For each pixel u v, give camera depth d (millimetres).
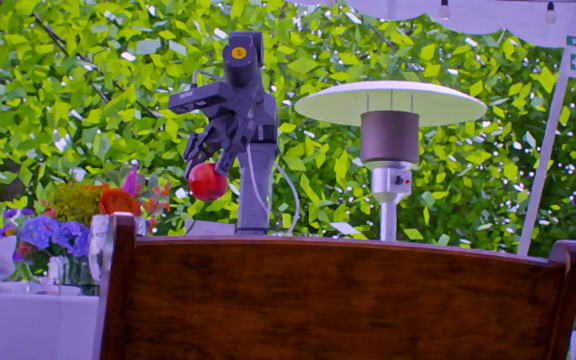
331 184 43262
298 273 1466
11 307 1985
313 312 1481
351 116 7430
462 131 34717
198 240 1448
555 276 1547
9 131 32660
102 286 1474
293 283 1468
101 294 1477
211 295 1463
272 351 1487
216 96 2705
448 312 1516
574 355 6463
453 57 43683
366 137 7027
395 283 1489
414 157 7012
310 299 1476
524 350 1562
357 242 1471
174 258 1449
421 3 6427
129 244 1433
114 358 1466
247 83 2798
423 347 1520
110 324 1455
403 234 40306
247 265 1457
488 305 1528
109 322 1454
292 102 33251
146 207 2697
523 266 1527
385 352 1511
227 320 1472
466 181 38607
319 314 1483
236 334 1477
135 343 1473
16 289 2558
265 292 1467
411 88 6719
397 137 6974
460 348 1534
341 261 1470
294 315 1479
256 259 1456
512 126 49310
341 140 34179
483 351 1544
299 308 1477
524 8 6676
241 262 1455
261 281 1463
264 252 1455
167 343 1474
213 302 1465
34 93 30601
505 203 49486
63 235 2649
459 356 1536
